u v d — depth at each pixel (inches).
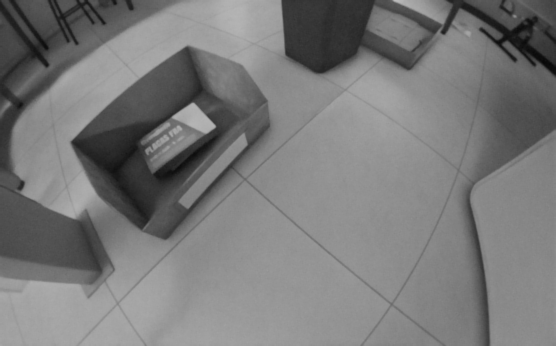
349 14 18.18
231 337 12.38
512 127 21.47
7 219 7.24
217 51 26.95
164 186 17.48
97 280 13.39
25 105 25.99
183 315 12.94
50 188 17.44
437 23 30.59
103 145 15.59
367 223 16.07
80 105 23.60
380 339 12.05
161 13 36.87
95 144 14.80
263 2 35.89
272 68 24.65
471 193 15.90
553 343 5.06
